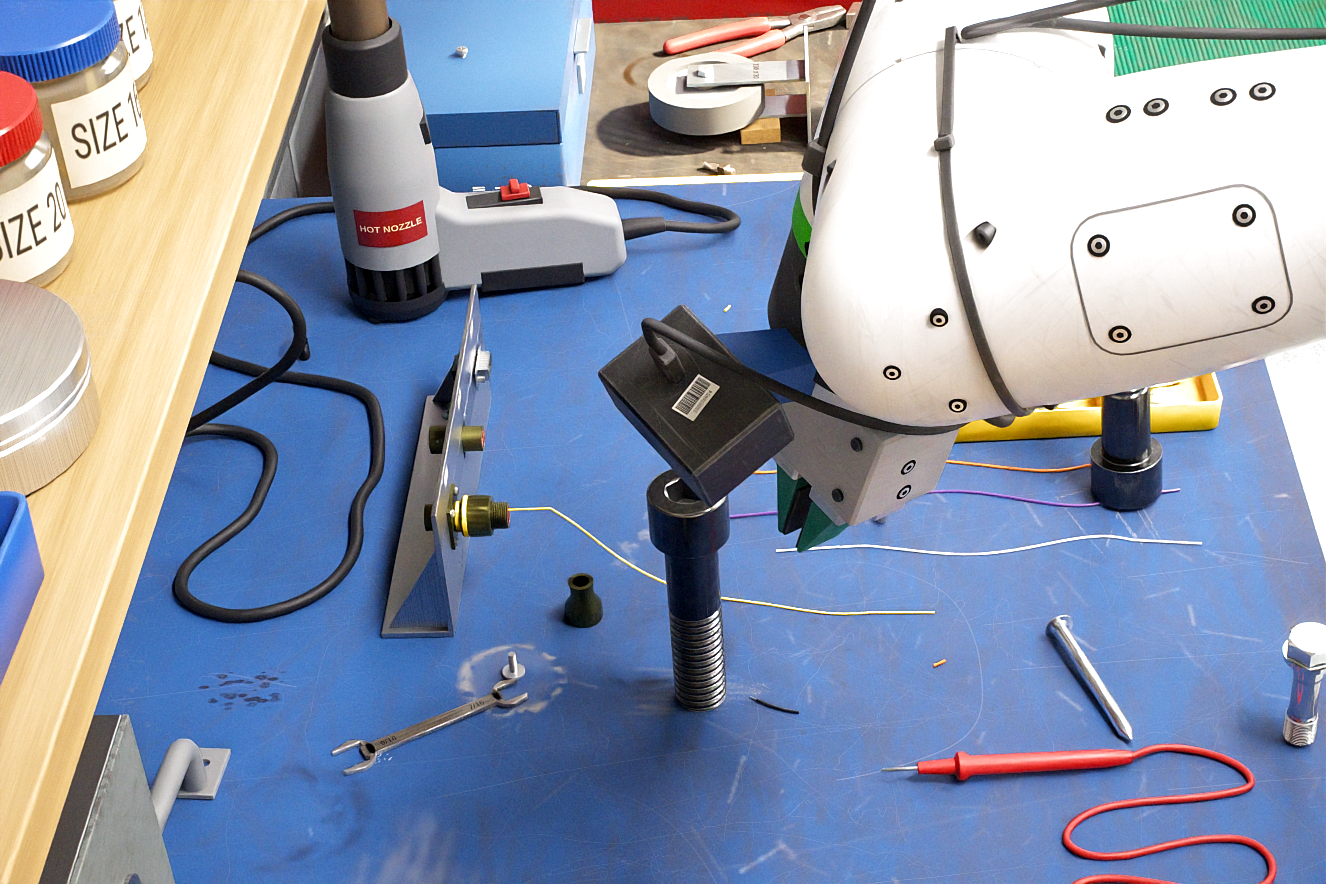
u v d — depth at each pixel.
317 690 1.229
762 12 2.166
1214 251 0.721
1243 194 0.716
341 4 1.380
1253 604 1.238
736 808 1.142
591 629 1.254
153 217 0.849
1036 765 1.141
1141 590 1.252
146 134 0.899
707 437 0.910
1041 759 1.142
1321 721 1.165
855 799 1.142
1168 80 0.745
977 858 1.106
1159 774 1.143
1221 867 1.092
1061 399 0.777
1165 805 1.126
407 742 1.193
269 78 0.930
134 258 0.827
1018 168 0.745
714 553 1.140
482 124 1.799
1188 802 1.127
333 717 1.212
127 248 0.833
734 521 1.320
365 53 1.391
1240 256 0.720
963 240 0.747
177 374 0.767
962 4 0.832
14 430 0.702
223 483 1.379
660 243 1.562
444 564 1.228
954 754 1.162
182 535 1.341
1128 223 0.727
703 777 1.160
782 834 1.126
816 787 1.150
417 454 1.383
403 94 1.419
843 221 0.771
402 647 1.252
